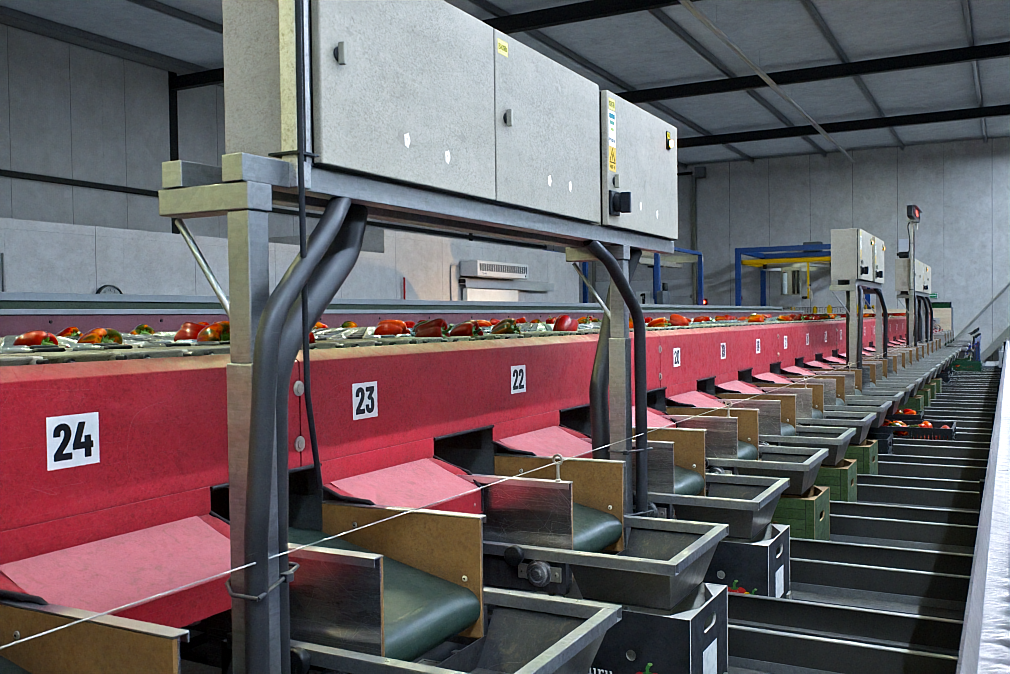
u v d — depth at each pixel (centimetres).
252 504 131.4
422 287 1293.8
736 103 1864.7
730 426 351.9
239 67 153.6
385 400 219.7
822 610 259.6
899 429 601.4
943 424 624.9
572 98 230.1
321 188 149.4
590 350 326.9
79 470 147.5
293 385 191.6
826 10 1300.2
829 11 1304.7
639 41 1434.9
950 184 2314.5
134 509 156.3
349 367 207.8
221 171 146.9
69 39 1385.8
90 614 123.8
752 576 275.9
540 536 222.4
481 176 190.6
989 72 1649.6
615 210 252.2
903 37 1432.7
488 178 193.1
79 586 137.4
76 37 1376.6
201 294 940.4
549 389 297.9
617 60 1539.8
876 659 225.4
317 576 158.2
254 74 152.1
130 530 155.6
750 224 2544.5
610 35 1402.3
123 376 154.9
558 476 218.8
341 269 161.1
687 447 316.0
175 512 164.0
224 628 168.4
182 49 1444.4
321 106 146.5
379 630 152.5
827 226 2451.9
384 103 161.0
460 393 249.7
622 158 259.8
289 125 142.5
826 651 230.8
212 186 137.5
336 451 203.8
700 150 2390.8
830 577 302.2
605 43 1443.0
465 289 1380.1
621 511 247.4
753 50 1492.2
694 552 214.2
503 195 198.8
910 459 526.1
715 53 1506.4
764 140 2265.3
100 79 1449.9
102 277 837.9
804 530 341.7
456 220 209.1
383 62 160.8
